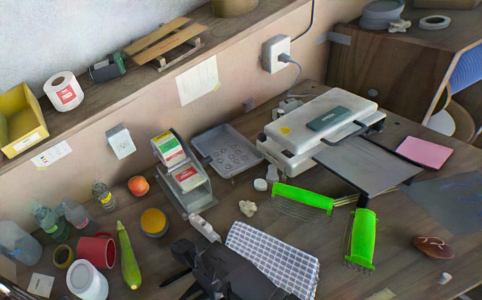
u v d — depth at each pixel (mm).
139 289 716
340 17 887
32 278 867
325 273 586
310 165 737
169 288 689
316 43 919
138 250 790
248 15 594
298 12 829
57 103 615
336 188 692
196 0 714
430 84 718
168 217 824
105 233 862
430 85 719
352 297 544
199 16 684
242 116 978
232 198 784
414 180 637
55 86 606
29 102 579
